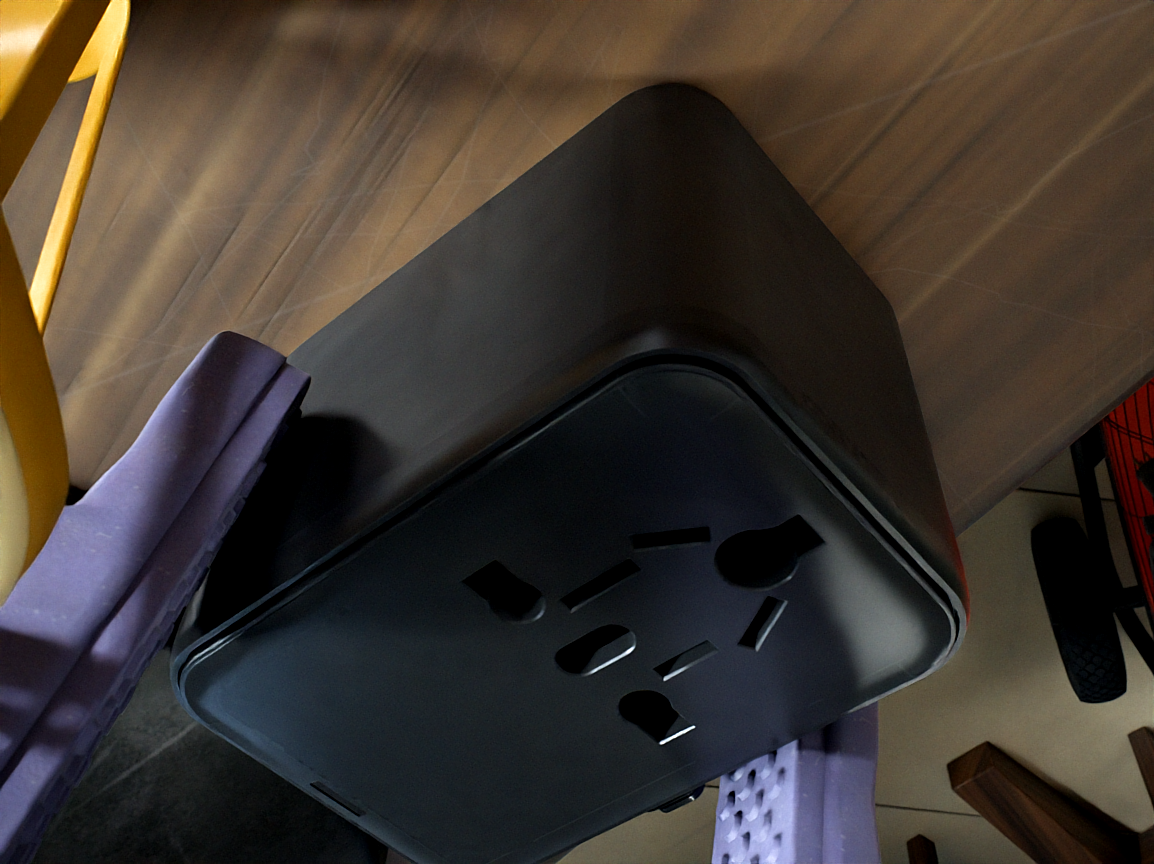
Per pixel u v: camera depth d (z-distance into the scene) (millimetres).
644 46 147
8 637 102
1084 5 143
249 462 129
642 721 135
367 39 148
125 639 108
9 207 162
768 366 112
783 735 134
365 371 146
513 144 155
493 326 129
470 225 155
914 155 154
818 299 136
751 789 142
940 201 158
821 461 116
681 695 131
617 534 118
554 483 115
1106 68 147
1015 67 147
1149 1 143
